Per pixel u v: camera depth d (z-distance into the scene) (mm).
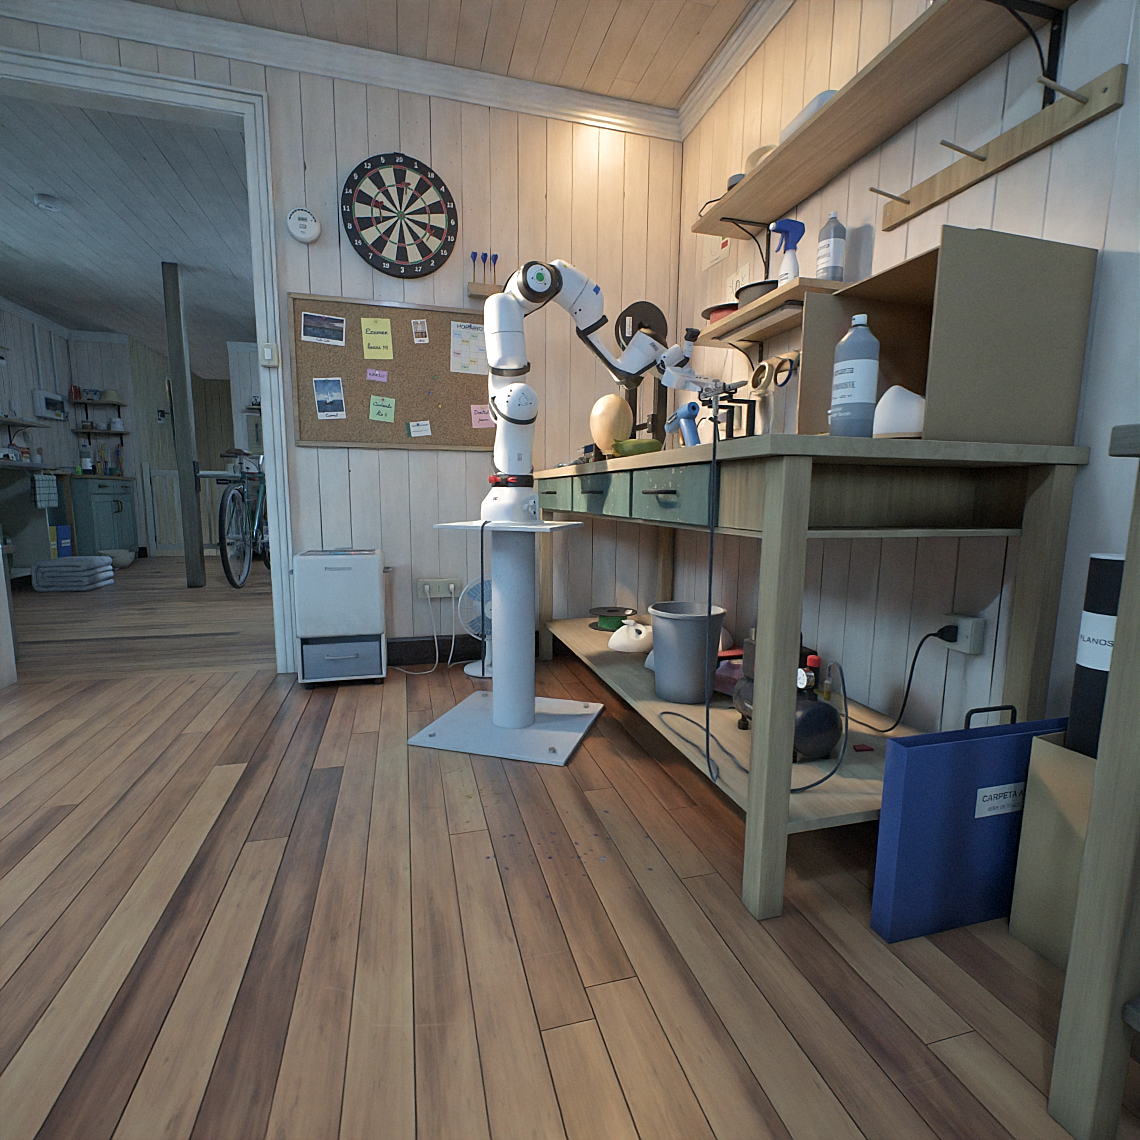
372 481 2366
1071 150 1075
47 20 1904
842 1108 700
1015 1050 776
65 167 2916
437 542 2466
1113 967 626
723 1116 689
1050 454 1032
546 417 2515
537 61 2169
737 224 1913
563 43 2080
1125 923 618
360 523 2375
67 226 3569
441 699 2075
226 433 8507
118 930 970
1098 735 876
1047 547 1066
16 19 1890
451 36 2054
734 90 2123
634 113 2406
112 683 2209
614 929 986
